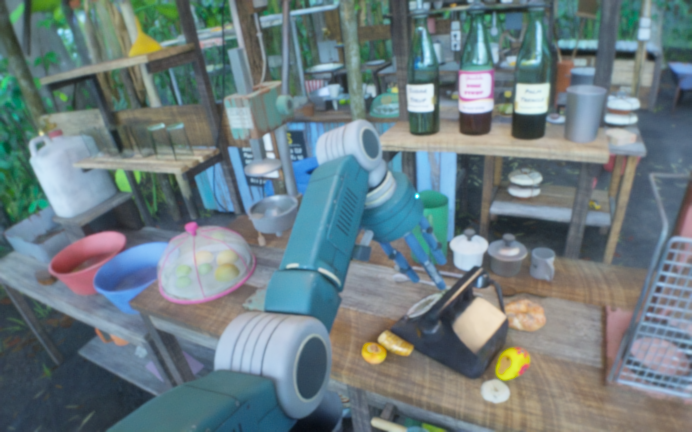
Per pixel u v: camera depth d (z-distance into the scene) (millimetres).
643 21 3085
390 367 823
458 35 3931
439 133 929
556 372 749
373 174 558
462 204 2924
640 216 2639
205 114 1437
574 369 746
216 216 3598
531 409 693
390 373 810
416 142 898
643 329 756
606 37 737
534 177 2341
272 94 818
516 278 997
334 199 478
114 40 3404
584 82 3285
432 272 657
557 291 935
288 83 824
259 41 1174
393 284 1049
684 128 3918
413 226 596
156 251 1511
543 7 680
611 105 1996
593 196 2364
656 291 748
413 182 1138
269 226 907
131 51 1172
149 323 1193
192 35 1214
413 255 1110
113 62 1163
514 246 984
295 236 477
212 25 4765
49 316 2657
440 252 712
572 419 662
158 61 1134
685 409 627
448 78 3744
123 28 3097
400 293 1015
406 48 945
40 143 3278
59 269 1529
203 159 1347
